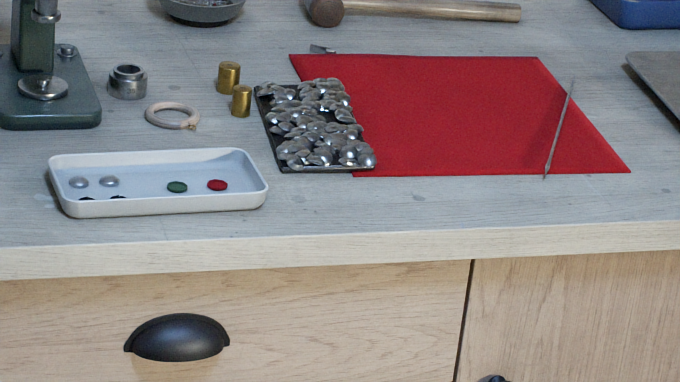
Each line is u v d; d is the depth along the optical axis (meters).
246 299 1.918
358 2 2.366
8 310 1.850
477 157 2.058
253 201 1.893
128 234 1.832
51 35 2.082
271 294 1.923
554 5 2.492
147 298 1.886
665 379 2.111
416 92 2.193
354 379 1.997
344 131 2.046
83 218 1.851
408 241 1.904
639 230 1.975
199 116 2.069
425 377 2.021
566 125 2.156
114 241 1.817
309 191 1.951
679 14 2.446
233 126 2.068
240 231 1.861
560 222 1.949
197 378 1.944
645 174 2.070
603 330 2.058
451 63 2.278
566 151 2.095
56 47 2.159
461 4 2.397
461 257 1.929
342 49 2.288
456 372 2.032
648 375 2.102
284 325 1.944
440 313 1.990
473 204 1.964
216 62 2.215
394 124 2.110
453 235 1.915
